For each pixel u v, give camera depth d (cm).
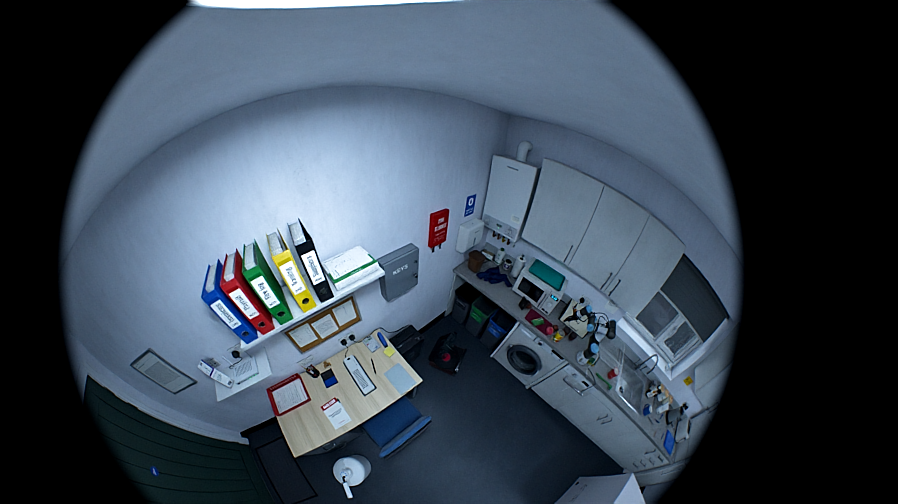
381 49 24.4
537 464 104.0
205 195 45.0
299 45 15.4
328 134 64.9
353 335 153.1
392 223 116.9
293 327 108.7
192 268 52.5
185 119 18.5
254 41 8.4
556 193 104.4
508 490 90.7
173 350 53.1
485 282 184.2
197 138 30.9
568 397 120.9
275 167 59.6
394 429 126.1
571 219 102.7
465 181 136.9
